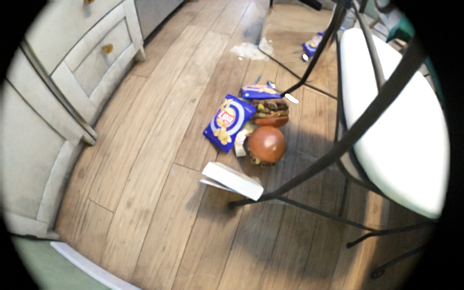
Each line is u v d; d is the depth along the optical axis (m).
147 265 0.528
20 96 0.271
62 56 0.360
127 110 0.727
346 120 0.237
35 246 0.342
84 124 0.577
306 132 0.728
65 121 0.460
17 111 0.274
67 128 0.477
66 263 0.394
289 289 0.515
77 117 0.531
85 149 0.658
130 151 0.666
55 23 0.280
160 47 0.870
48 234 0.454
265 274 0.537
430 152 0.200
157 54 0.849
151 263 0.532
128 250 0.541
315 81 0.835
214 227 0.589
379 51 0.281
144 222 0.580
